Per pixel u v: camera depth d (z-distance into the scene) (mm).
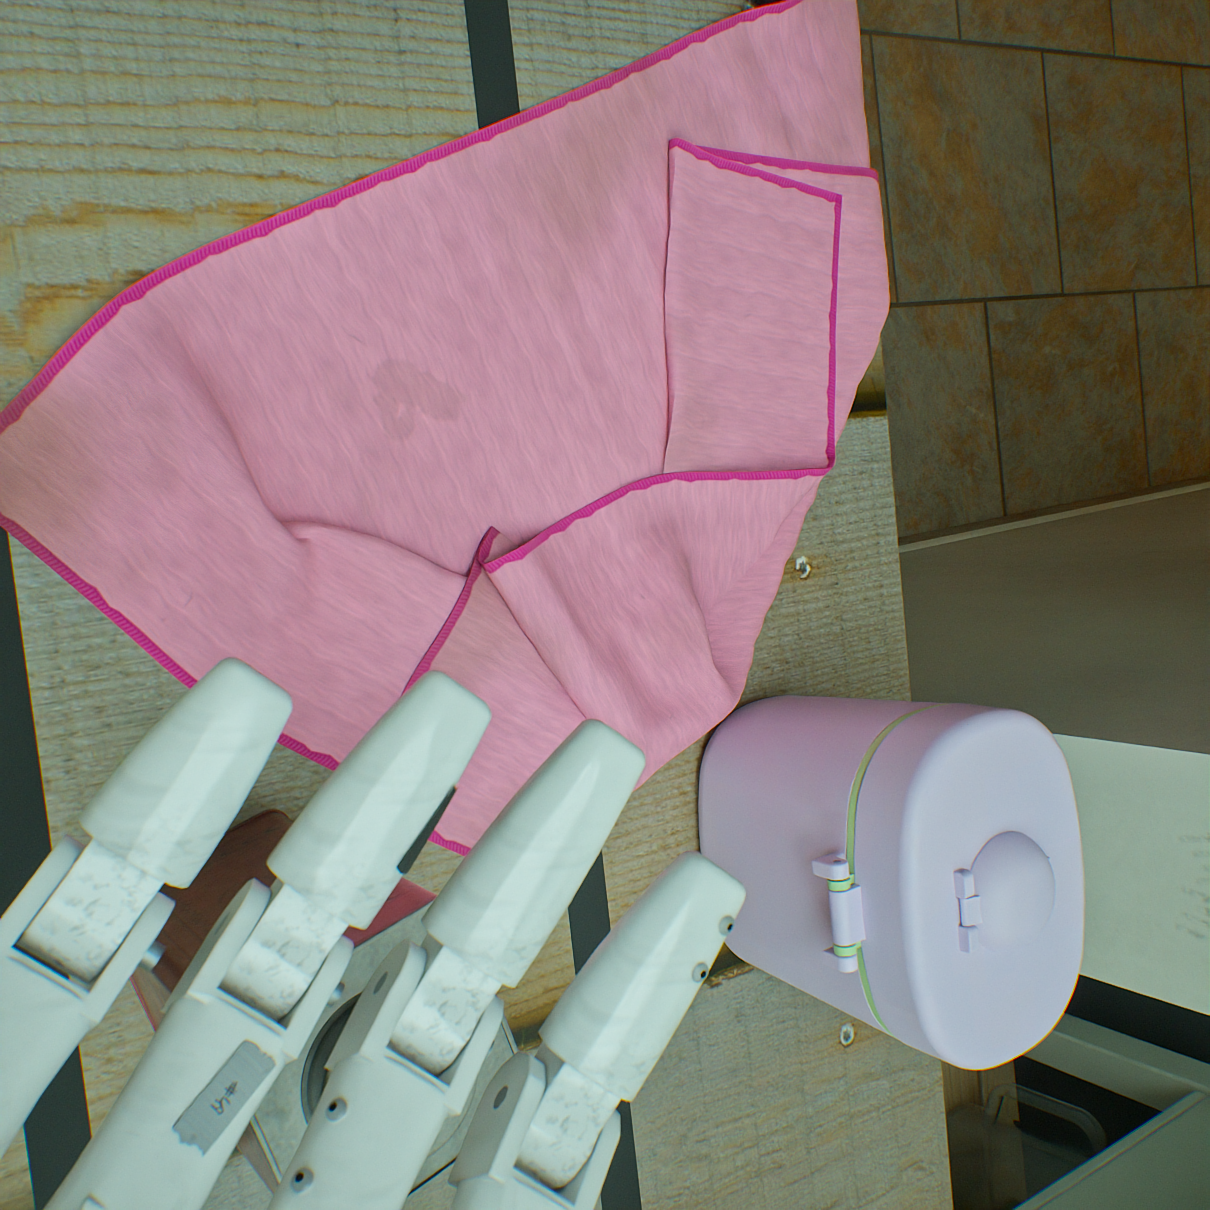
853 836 445
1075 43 1799
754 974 560
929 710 460
